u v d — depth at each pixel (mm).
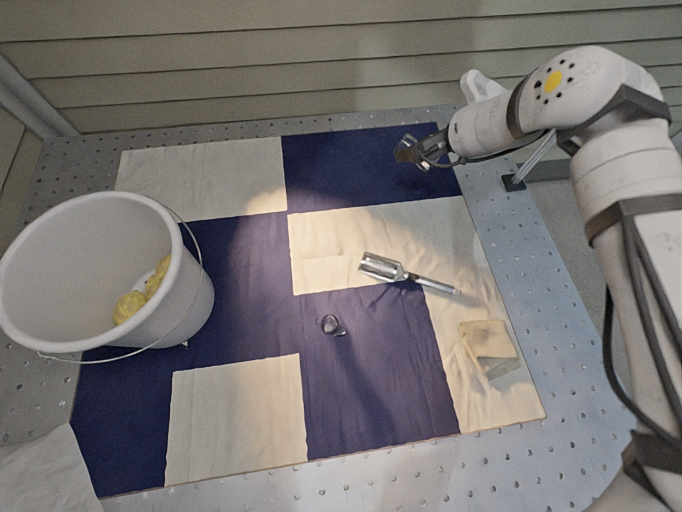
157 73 999
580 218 1810
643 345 208
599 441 660
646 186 229
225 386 686
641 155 236
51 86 990
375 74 1099
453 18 968
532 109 306
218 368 702
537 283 808
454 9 936
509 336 722
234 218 867
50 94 1011
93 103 1053
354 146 988
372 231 860
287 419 662
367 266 796
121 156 948
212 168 938
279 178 928
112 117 1116
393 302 776
